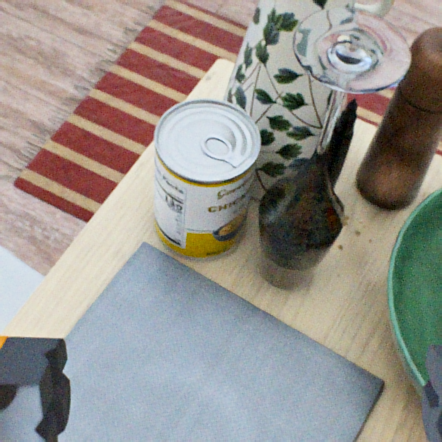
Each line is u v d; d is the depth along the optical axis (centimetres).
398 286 56.7
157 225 60.7
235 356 56.3
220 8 185.8
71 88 168.1
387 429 54.8
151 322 57.3
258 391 55.0
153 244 61.7
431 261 59.7
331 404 54.9
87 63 172.5
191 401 54.2
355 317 59.5
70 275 59.6
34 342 13.3
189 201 54.4
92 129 161.6
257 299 59.7
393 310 52.0
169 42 177.4
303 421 54.0
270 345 57.0
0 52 172.3
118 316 57.4
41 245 145.9
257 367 56.0
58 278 59.4
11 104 164.3
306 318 59.2
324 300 60.1
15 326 57.0
